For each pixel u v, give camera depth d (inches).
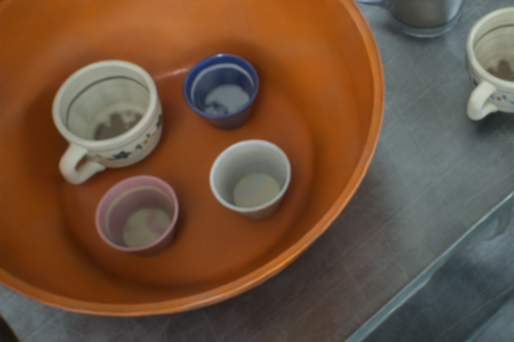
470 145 30.53
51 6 29.82
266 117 31.37
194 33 31.98
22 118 29.61
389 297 27.84
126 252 27.66
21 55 29.61
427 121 31.10
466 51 29.52
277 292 28.09
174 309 23.00
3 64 29.07
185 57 32.32
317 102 30.46
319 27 29.91
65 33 30.57
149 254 28.18
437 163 30.22
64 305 23.19
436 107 31.38
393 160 30.36
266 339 27.33
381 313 26.96
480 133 30.75
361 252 28.66
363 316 27.56
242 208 27.72
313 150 30.36
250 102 29.77
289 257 23.57
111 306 23.24
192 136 31.10
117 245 27.29
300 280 28.26
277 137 30.92
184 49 32.20
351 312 27.65
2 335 27.17
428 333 40.27
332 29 29.31
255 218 28.88
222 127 30.70
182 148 30.86
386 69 32.32
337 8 28.50
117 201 28.59
